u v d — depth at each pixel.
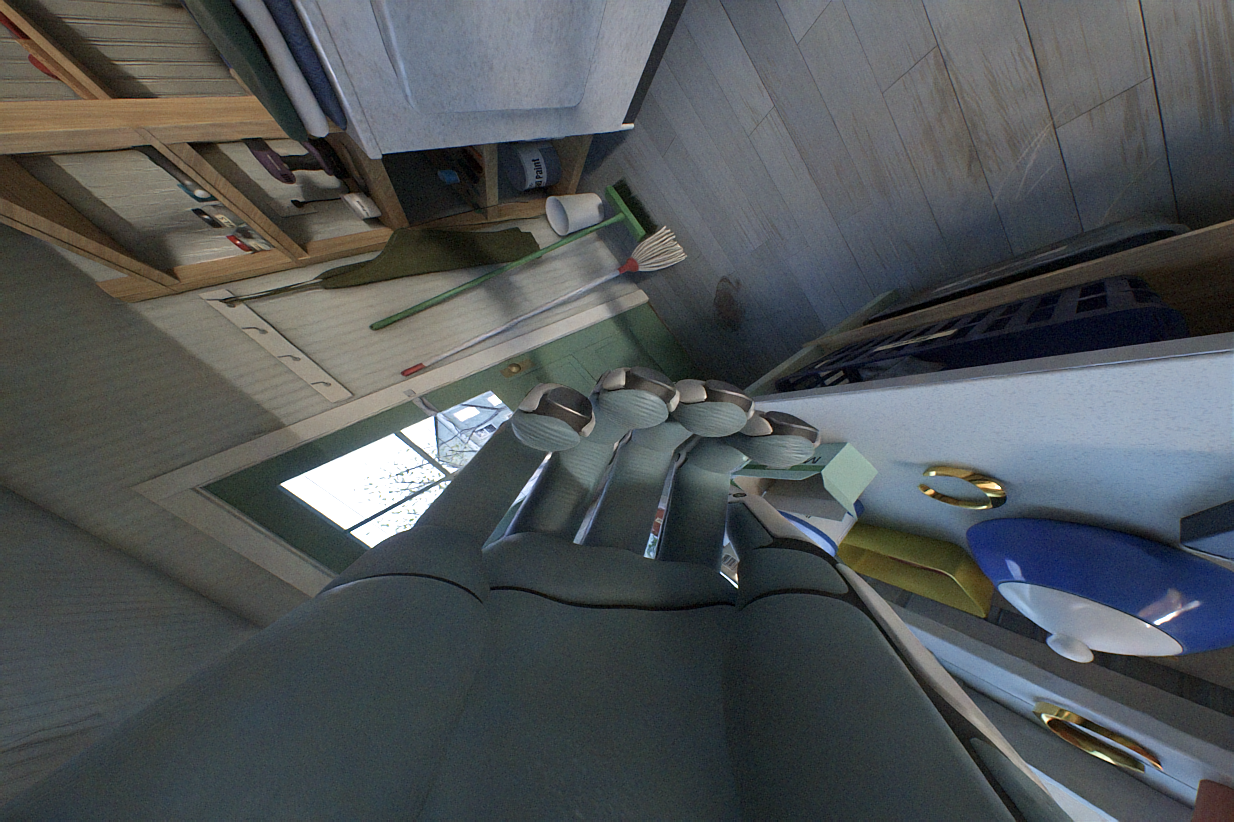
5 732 0.494
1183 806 0.249
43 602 0.631
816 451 0.368
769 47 0.667
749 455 0.055
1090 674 0.296
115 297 0.794
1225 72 0.410
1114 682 0.285
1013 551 0.253
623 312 1.513
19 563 0.649
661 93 0.867
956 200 0.646
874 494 0.382
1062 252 0.486
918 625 0.350
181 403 0.860
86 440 0.786
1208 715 0.250
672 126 0.909
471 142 0.741
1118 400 0.180
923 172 0.649
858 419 0.315
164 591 0.796
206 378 0.884
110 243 0.788
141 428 0.826
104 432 0.799
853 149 0.693
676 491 0.080
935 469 0.289
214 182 0.667
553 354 1.343
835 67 0.626
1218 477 0.175
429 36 0.509
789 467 0.368
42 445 0.756
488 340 1.226
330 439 0.998
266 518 0.922
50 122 0.495
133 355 0.828
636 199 1.157
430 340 1.137
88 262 0.805
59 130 0.499
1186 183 0.478
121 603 0.717
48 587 0.653
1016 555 0.250
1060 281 0.376
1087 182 0.533
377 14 0.475
